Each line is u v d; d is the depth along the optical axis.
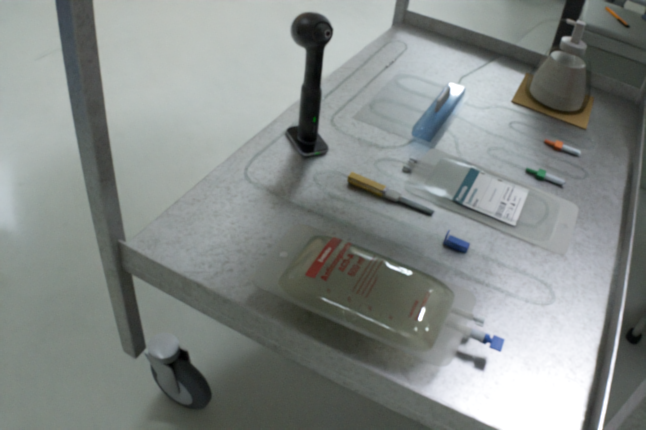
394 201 0.756
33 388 0.808
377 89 0.977
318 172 0.785
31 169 1.188
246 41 1.742
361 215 0.729
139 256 0.603
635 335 0.995
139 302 0.960
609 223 0.773
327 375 0.559
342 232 0.702
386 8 2.072
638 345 0.998
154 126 1.352
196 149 1.300
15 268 0.978
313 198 0.743
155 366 0.769
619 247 0.736
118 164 1.231
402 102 0.953
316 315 0.602
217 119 1.400
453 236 0.704
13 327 0.884
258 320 0.562
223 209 0.709
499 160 0.857
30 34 1.672
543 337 0.609
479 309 0.631
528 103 1.000
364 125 0.886
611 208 0.800
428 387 0.549
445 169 0.823
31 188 1.142
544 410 0.539
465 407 0.535
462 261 0.686
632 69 1.231
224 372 0.879
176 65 1.588
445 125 0.914
